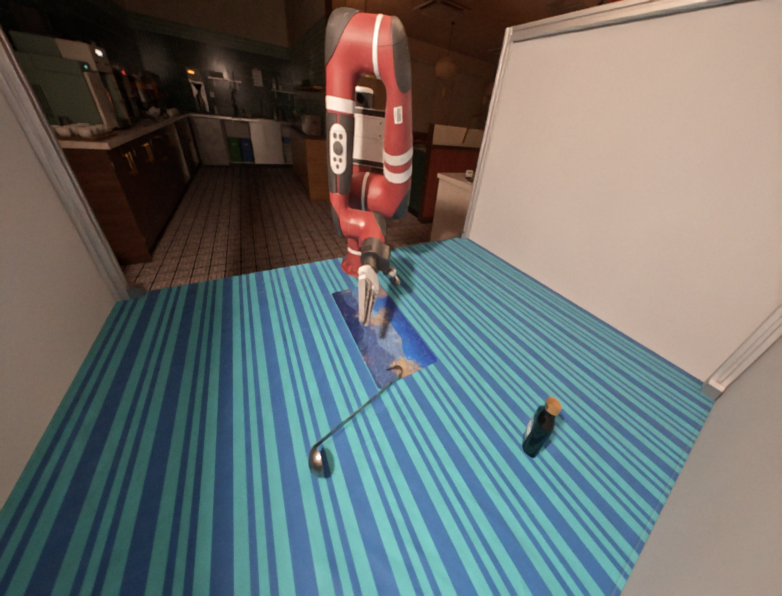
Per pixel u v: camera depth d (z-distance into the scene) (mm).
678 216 850
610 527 507
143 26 4875
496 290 1202
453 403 693
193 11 5101
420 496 514
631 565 464
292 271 1142
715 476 441
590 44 978
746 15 680
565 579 440
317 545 441
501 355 860
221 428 577
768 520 270
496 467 573
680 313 884
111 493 466
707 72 750
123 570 395
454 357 829
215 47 5462
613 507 535
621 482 577
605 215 1026
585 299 1143
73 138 1980
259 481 505
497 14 5118
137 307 855
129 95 3460
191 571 401
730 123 730
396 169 815
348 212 829
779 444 349
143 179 2648
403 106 677
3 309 498
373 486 519
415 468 554
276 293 1000
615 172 976
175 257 2636
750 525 287
